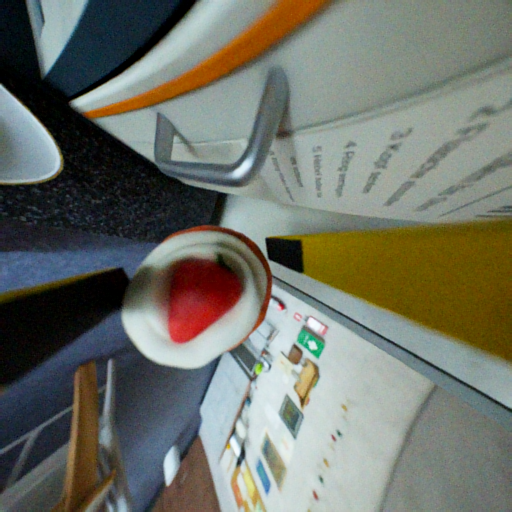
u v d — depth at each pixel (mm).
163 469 2917
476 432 1423
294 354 2382
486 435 1382
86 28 75
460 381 175
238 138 74
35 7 127
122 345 1197
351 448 2074
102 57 84
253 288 54
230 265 54
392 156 53
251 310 52
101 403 1315
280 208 299
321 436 2247
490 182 56
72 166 189
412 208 76
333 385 2171
